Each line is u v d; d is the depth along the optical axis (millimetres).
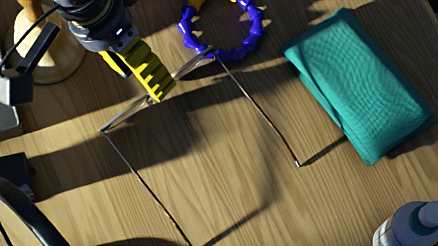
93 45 725
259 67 893
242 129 870
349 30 891
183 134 865
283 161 862
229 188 851
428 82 898
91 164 851
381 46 908
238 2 915
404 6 924
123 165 852
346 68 880
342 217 848
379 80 876
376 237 821
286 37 905
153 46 894
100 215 835
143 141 861
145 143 860
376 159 862
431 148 875
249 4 900
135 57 733
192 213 841
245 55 896
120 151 856
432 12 923
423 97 892
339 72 879
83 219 833
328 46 886
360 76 877
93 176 847
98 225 832
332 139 872
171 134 865
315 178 859
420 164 869
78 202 838
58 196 839
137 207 840
